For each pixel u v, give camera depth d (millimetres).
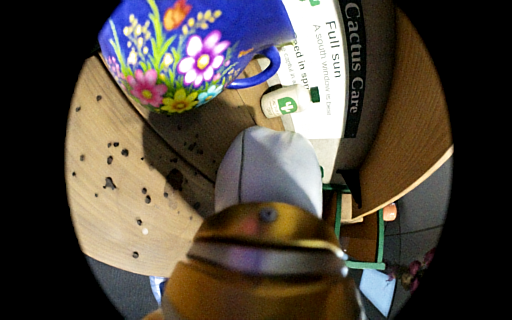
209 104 110
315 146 356
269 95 191
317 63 148
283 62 181
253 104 190
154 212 55
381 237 168
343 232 675
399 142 73
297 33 115
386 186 115
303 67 171
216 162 124
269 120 249
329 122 248
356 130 209
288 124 336
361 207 237
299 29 106
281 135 52
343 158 323
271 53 54
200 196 103
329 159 369
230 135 144
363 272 664
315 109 242
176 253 64
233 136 149
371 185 191
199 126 101
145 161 52
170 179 74
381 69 65
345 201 450
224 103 130
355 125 201
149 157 55
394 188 84
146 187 51
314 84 191
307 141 53
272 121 264
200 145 104
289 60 171
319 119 259
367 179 223
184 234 79
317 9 59
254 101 192
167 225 64
